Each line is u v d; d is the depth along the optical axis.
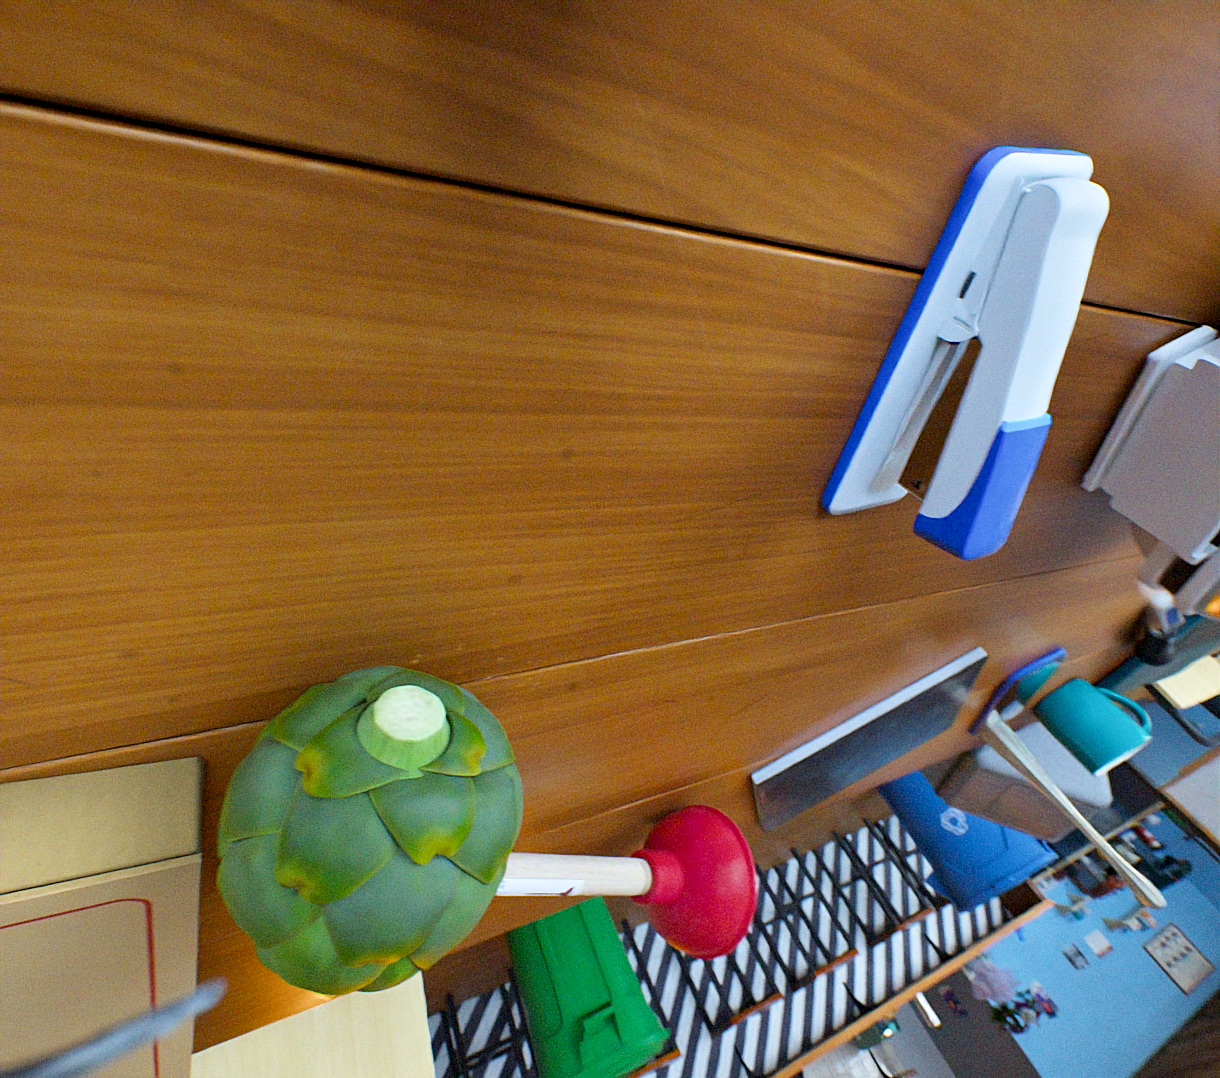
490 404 0.178
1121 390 0.327
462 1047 3.318
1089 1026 6.262
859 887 5.004
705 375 0.203
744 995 4.195
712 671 0.354
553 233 0.153
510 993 3.864
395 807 0.171
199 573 0.176
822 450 0.256
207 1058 0.793
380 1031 0.917
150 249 0.123
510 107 0.131
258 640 0.202
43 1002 0.221
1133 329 0.291
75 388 0.133
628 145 0.146
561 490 0.212
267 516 0.173
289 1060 0.844
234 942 0.339
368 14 0.113
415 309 0.151
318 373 0.152
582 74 0.133
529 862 0.368
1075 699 0.778
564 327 0.171
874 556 0.340
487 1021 3.729
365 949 0.169
